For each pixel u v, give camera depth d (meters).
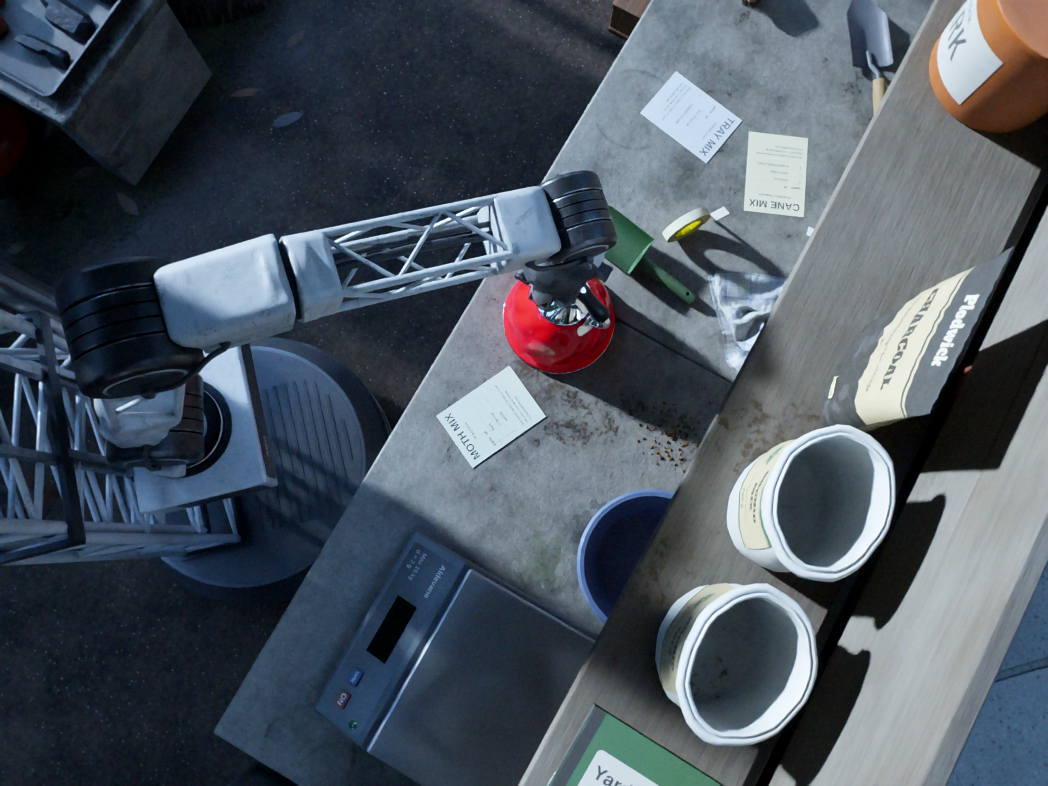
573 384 1.476
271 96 2.414
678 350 1.489
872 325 0.950
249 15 2.454
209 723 2.129
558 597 1.415
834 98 1.573
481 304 1.498
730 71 1.579
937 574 0.764
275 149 2.387
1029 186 1.037
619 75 1.575
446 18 2.463
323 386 1.971
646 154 1.549
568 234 0.918
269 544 1.909
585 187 0.924
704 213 1.451
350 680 1.329
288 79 2.424
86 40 1.941
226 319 0.806
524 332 1.396
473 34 2.455
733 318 1.467
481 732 1.271
